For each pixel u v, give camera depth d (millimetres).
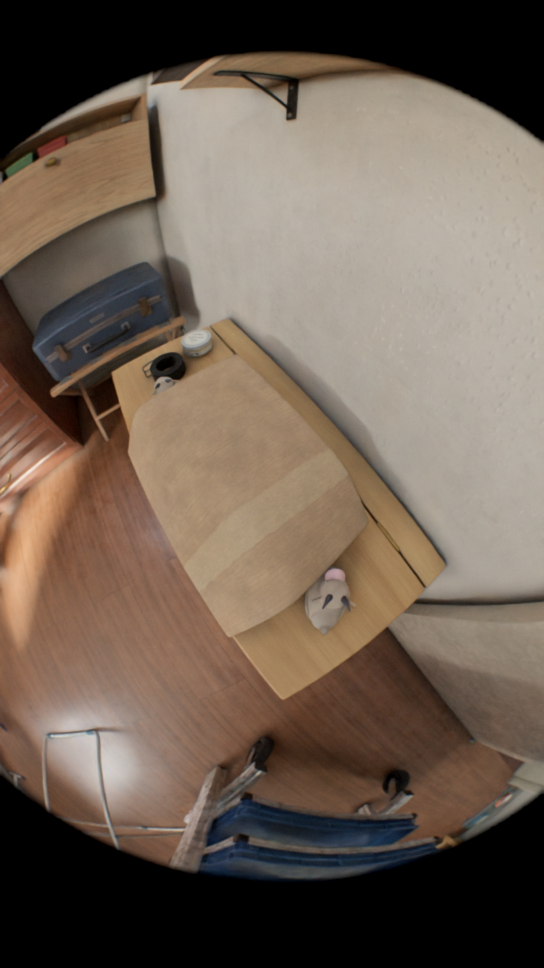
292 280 355
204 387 400
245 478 330
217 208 358
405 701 576
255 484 327
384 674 634
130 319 663
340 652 315
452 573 381
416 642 546
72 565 734
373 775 409
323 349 403
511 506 225
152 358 562
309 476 338
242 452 348
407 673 629
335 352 382
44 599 649
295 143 138
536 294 99
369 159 113
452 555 364
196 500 337
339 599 280
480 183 63
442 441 290
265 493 322
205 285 663
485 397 205
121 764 354
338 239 233
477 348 185
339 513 343
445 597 430
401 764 423
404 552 386
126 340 722
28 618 591
